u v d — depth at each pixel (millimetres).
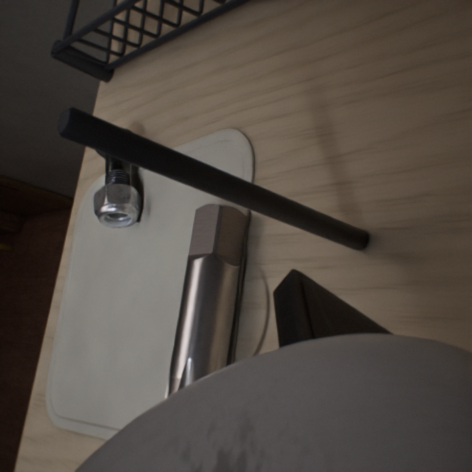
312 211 194
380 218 211
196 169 164
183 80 335
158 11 379
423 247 196
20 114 1330
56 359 360
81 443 319
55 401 348
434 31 214
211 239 248
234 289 247
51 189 1979
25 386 2441
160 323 290
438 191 197
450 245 189
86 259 364
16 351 2590
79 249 374
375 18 238
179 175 162
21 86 1175
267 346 236
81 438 320
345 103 238
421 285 193
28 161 1693
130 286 319
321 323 71
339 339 52
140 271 315
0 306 2852
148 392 284
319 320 72
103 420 306
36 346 2458
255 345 241
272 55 281
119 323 318
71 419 330
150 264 310
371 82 231
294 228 242
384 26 233
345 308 81
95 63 397
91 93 1153
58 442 337
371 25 238
